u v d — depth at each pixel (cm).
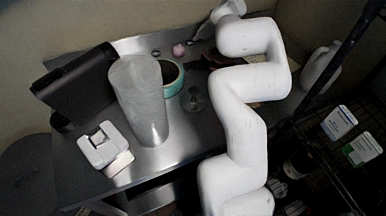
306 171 76.6
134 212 112.9
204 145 65.3
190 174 128.6
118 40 83.3
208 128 69.3
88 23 72.9
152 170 59.4
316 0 84.1
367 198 88.7
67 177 56.1
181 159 62.0
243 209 41.6
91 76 60.4
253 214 41.5
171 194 120.5
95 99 65.8
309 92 52.2
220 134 68.1
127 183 56.7
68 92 56.4
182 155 62.8
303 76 82.0
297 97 80.4
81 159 59.8
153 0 77.6
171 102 75.1
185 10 87.5
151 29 87.6
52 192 79.9
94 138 53.2
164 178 126.0
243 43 41.8
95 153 49.0
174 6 83.7
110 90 69.3
